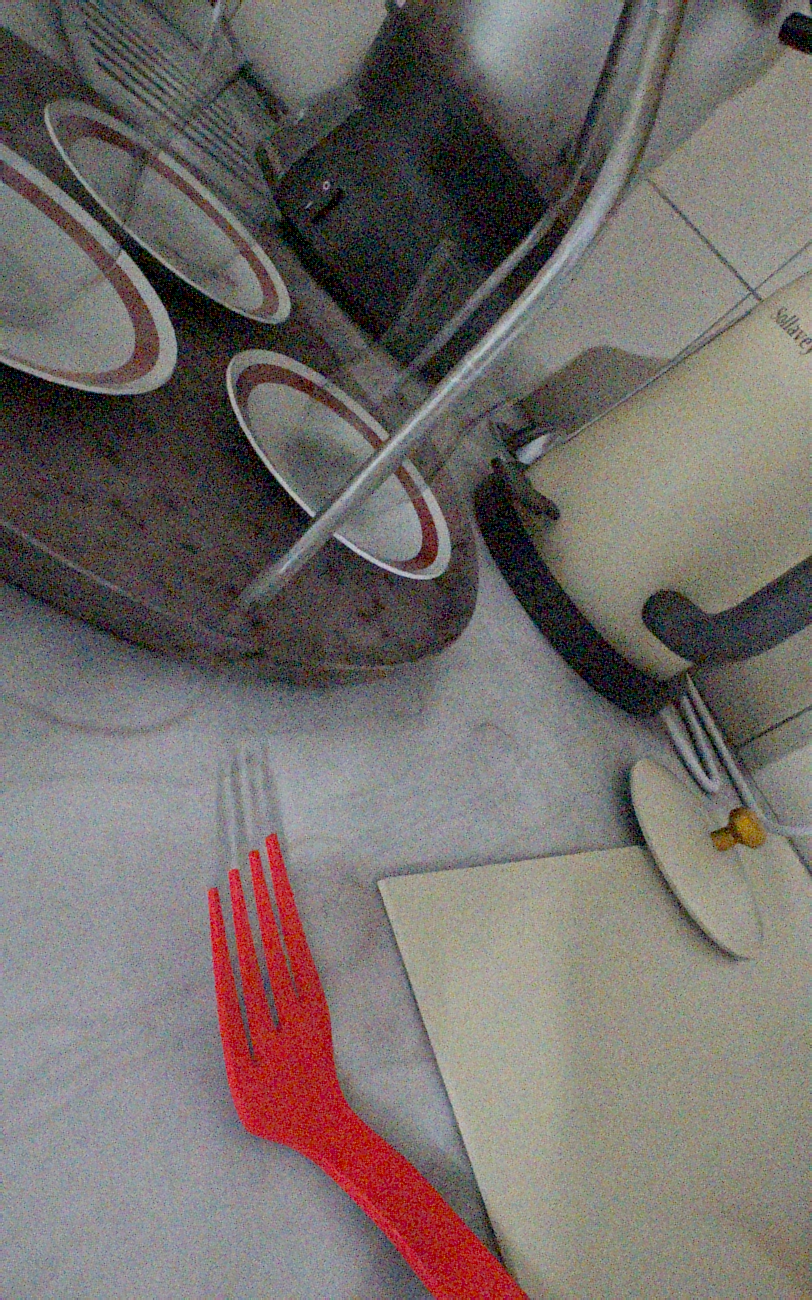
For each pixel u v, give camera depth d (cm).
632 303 64.3
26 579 15.2
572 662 37.7
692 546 35.3
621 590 36.8
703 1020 26.0
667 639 34.3
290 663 18.4
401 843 20.0
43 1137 10.5
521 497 34.6
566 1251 15.7
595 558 36.8
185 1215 11.2
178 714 16.9
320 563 24.7
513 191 42.5
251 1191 12.1
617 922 25.5
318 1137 13.1
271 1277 11.6
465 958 18.7
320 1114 13.4
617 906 26.2
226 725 17.8
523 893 22.4
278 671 18.8
